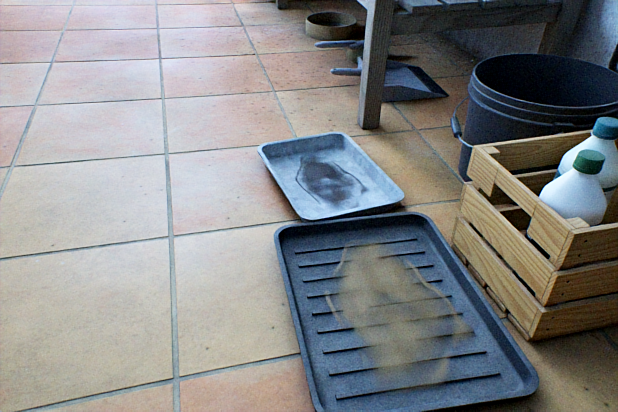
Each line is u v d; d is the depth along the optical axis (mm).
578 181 729
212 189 1129
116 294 869
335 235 999
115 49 1811
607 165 809
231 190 1128
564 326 793
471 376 745
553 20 1341
